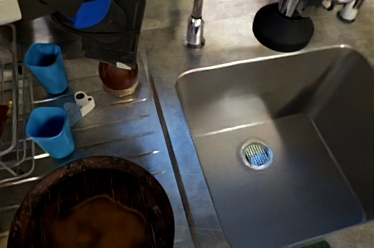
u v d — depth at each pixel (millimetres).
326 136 996
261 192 907
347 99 881
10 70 714
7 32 700
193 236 542
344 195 917
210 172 930
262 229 851
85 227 537
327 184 932
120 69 632
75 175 586
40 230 530
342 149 936
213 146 978
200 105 864
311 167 959
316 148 996
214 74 771
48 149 560
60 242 522
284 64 815
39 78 630
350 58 836
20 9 279
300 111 1051
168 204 545
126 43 443
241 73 797
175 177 599
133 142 635
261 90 886
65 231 531
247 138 1000
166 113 669
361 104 836
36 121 558
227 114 942
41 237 525
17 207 552
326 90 946
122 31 407
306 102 1011
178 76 726
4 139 621
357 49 810
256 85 859
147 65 740
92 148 622
